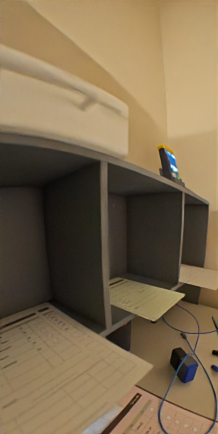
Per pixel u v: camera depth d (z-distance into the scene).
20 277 0.308
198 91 0.419
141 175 0.259
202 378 0.356
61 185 0.249
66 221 0.264
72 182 0.229
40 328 0.266
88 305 0.288
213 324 0.571
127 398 0.311
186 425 0.246
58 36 0.143
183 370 0.340
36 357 0.202
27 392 0.149
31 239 0.307
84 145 0.157
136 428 0.247
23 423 0.115
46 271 0.352
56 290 0.358
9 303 0.299
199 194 0.609
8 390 0.146
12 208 0.260
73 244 0.268
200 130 0.500
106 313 0.265
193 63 0.355
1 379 0.158
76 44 0.180
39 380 0.167
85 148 0.162
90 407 0.143
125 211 0.498
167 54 0.381
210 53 0.293
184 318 0.618
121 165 0.212
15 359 0.193
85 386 0.167
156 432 0.238
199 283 0.478
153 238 0.472
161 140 0.567
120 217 0.488
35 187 0.281
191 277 0.531
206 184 0.577
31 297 0.336
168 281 0.482
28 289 0.327
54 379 0.172
